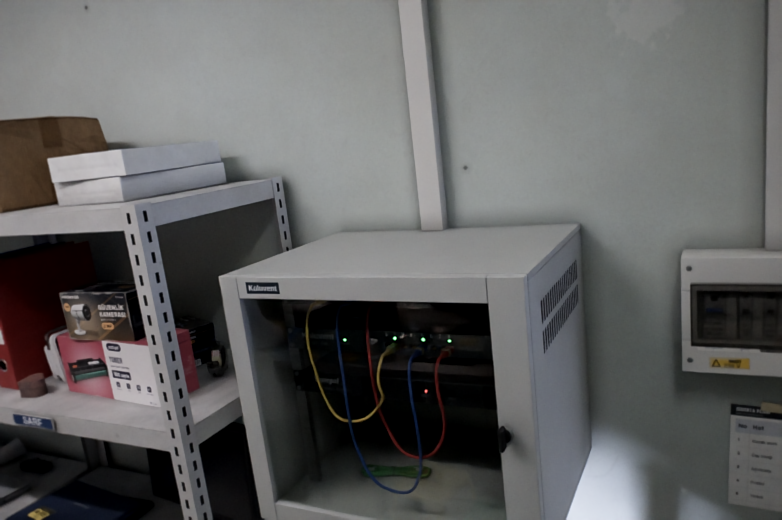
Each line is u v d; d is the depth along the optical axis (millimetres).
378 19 1321
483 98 1265
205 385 1463
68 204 1362
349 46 1364
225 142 1572
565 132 1213
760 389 1173
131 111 1683
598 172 1204
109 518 1689
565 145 1219
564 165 1229
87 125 1569
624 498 1342
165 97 1621
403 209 1403
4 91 1884
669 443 1272
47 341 1573
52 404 1456
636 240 1204
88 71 1716
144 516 1766
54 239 1921
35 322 1619
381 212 1429
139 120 1678
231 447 1495
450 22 1257
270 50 1452
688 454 1260
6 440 2351
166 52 1584
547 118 1221
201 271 1713
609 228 1221
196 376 1444
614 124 1171
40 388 1512
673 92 1117
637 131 1157
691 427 1245
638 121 1153
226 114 1550
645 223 1190
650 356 1246
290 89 1454
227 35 1493
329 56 1391
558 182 1241
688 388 1229
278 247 1579
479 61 1251
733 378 1189
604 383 1300
